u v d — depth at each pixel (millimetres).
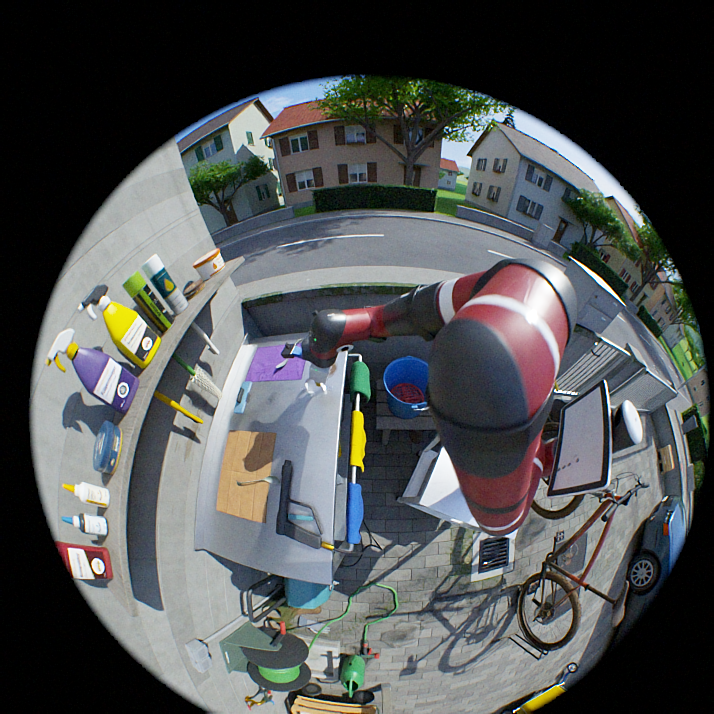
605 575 675
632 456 1237
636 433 124
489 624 838
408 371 1133
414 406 925
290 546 532
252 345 898
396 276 801
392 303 370
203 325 577
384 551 1221
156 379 280
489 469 135
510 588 956
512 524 248
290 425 709
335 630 921
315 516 560
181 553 392
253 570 808
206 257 380
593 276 458
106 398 170
